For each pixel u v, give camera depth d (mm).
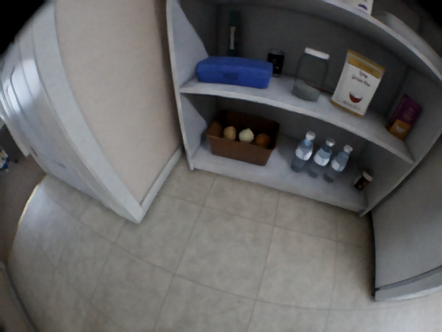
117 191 470
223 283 542
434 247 235
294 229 668
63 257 498
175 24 282
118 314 426
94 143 328
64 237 553
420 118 302
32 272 383
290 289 533
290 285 541
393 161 495
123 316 426
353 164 807
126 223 640
